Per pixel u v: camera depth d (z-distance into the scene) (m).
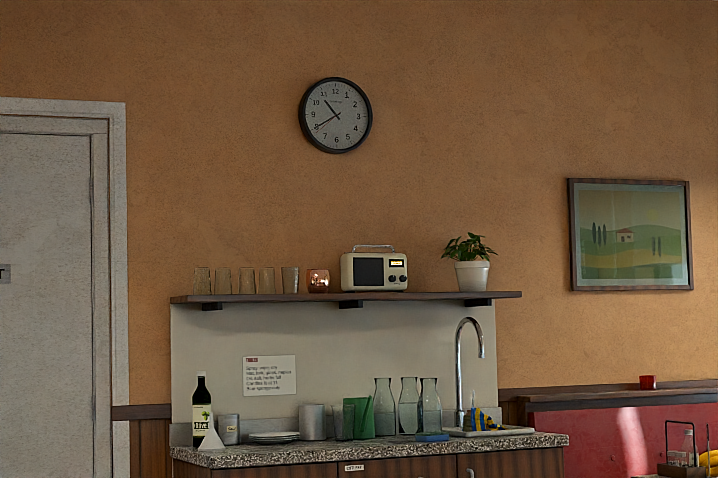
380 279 5.077
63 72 4.839
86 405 4.791
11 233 4.733
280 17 5.190
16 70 4.773
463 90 5.484
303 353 5.086
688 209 5.849
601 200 5.688
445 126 5.438
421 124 5.396
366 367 5.184
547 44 5.661
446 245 5.399
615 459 5.455
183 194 4.981
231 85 5.089
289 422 5.032
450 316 5.345
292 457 4.496
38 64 4.805
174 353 4.888
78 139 4.853
